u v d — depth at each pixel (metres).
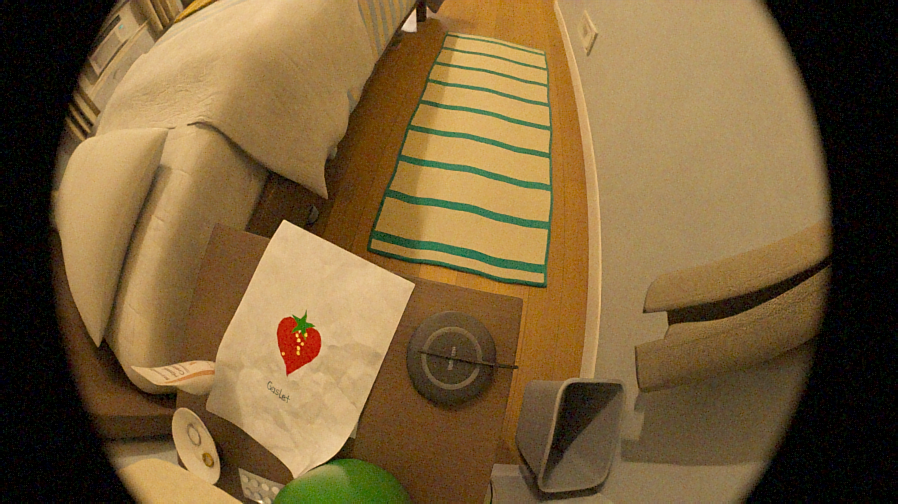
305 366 0.259
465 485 0.220
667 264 0.505
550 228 0.977
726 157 0.315
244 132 0.436
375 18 0.780
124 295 0.242
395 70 1.281
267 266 0.297
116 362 0.224
